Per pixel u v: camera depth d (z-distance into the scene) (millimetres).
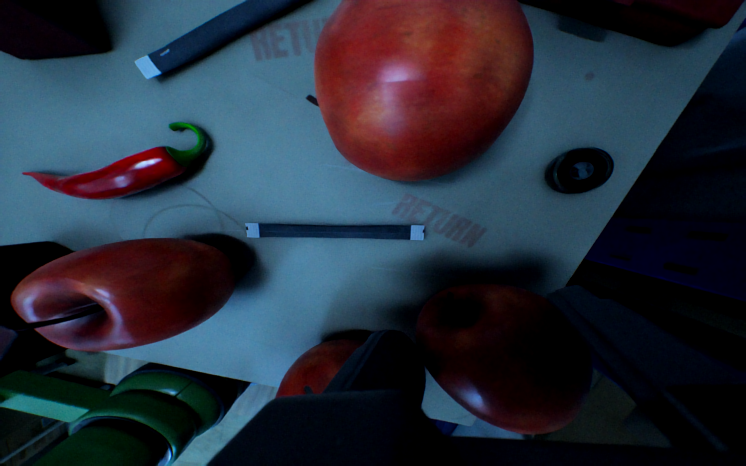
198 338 153
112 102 114
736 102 351
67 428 1238
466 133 55
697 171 611
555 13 96
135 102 113
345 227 120
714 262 171
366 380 74
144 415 203
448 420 163
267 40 103
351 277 134
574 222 119
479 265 129
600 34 97
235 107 112
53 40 98
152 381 231
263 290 140
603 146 109
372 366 79
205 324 149
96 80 111
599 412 237
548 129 108
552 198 117
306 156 116
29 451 1111
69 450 176
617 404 226
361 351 87
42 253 127
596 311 50
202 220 129
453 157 64
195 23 103
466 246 126
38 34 95
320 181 120
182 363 159
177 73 109
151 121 115
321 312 142
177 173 112
